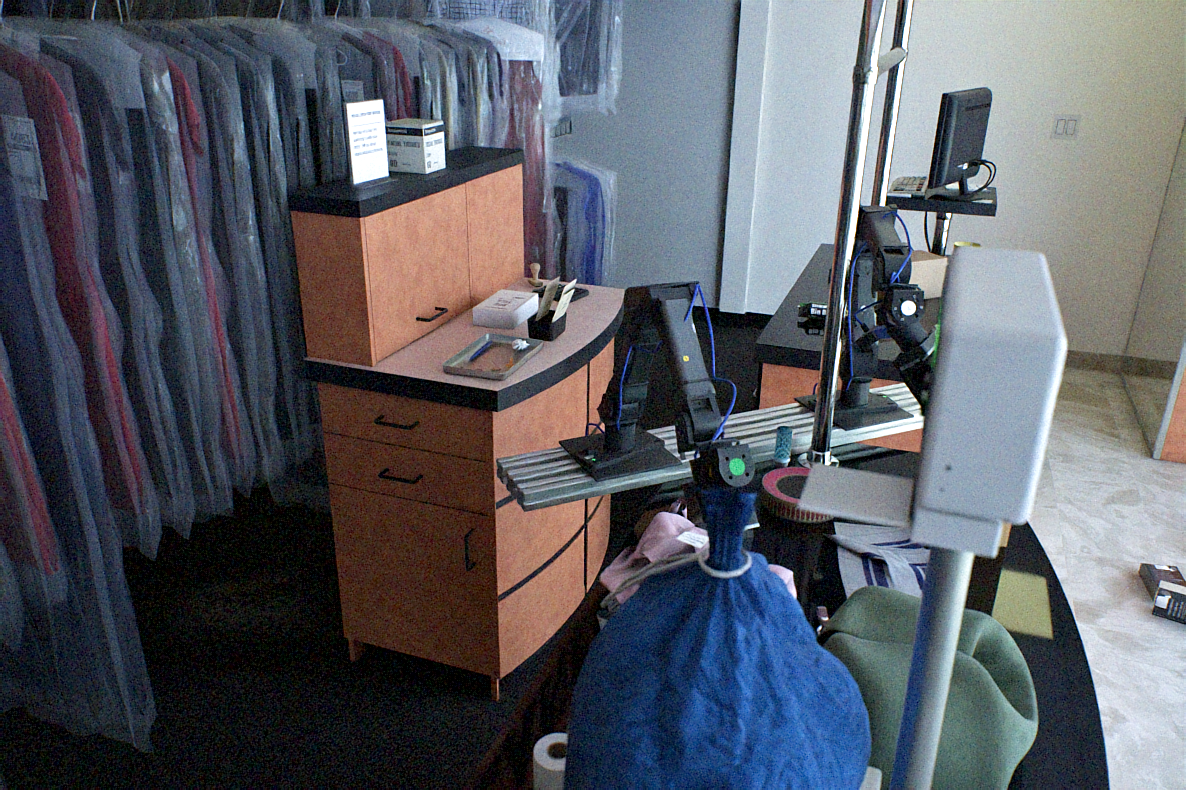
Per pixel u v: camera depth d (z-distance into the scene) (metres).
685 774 0.761
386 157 2.396
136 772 2.369
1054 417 4.476
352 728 2.510
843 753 0.807
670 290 1.561
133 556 3.264
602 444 1.886
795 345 2.640
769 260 5.477
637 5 5.230
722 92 5.234
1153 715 2.614
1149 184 4.686
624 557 1.349
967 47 4.746
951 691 1.138
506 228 2.923
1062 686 1.334
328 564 3.229
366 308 2.270
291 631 2.888
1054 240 4.919
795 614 0.858
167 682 2.673
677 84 5.305
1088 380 4.924
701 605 0.808
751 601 0.829
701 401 1.514
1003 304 0.619
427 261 2.500
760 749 0.761
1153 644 2.901
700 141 5.372
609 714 0.798
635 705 0.779
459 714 2.562
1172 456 4.049
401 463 2.405
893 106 2.378
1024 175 4.859
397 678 2.694
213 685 2.662
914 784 0.825
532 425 2.392
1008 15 4.638
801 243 5.377
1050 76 4.667
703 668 0.774
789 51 5.039
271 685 2.663
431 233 2.499
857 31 4.892
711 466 1.445
